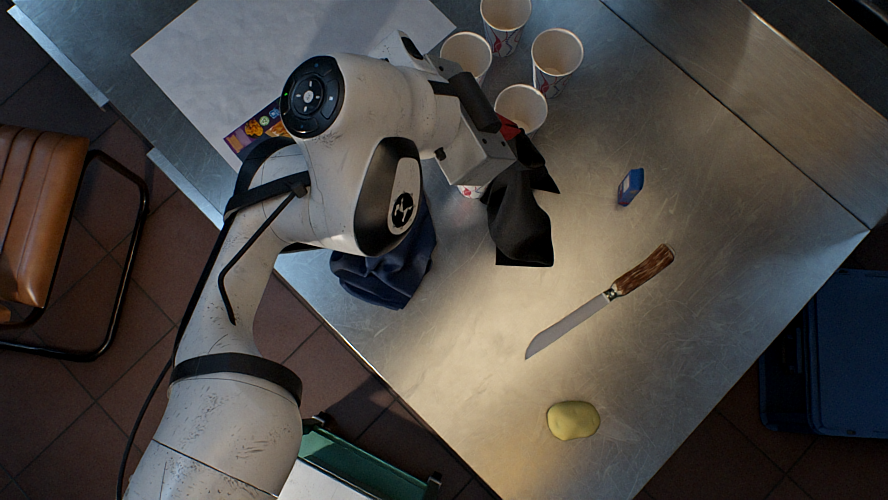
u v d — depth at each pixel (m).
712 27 1.234
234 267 0.666
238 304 0.667
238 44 1.420
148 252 2.160
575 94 1.388
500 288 1.313
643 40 1.408
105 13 1.439
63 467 2.036
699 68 1.349
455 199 1.349
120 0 1.444
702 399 1.267
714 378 1.274
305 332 2.103
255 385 0.576
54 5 1.445
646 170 1.354
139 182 2.089
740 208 1.336
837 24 1.127
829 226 1.327
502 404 1.271
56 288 2.142
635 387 1.273
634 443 1.254
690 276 1.312
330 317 1.307
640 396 1.270
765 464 2.007
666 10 1.293
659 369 1.279
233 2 1.439
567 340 1.292
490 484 1.244
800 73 1.156
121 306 2.101
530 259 1.304
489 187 1.352
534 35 1.414
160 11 1.438
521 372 1.282
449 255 1.327
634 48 1.405
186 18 1.433
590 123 1.375
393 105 0.636
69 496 2.020
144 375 2.085
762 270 1.312
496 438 1.260
